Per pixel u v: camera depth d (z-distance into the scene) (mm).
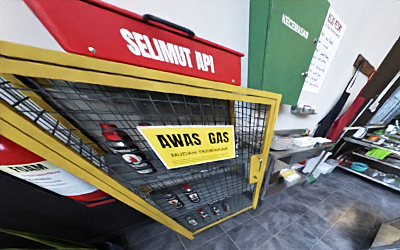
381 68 1368
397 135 3280
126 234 1001
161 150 388
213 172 1075
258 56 574
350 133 2473
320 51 801
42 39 330
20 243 649
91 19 199
